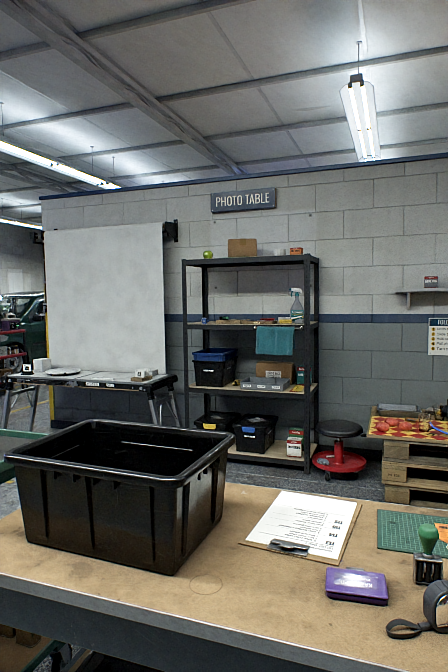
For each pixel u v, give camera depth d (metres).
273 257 3.456
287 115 6.272
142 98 5.316
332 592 0.881
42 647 1.536
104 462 1.338
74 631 0.959
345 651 0.753
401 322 3.620
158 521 0.948
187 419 3.805
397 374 3.661
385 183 3.577
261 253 3.954
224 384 3.778
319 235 3.778
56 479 1.034
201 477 1.043
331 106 5.994
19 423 5.064
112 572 0.980
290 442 3.588
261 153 7.934
